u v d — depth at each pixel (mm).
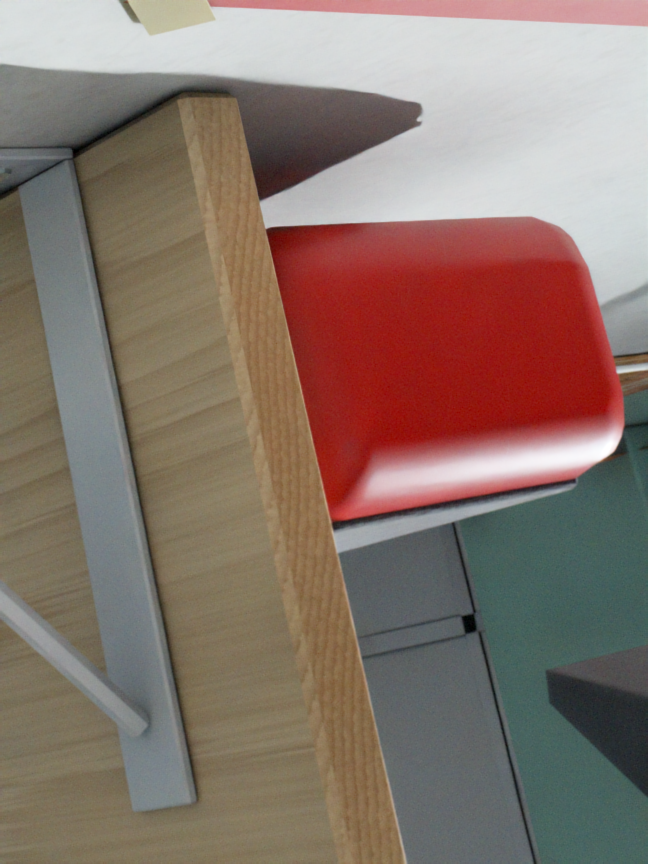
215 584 435
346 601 426
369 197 617
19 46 398
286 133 515
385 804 413
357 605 2770
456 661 2627
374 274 487
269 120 499
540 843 1966
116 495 458
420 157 578
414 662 2684
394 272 492
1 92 425
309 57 452
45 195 483
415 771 2675
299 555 423
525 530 1994
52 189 481
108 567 459
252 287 442
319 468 462
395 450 472
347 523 476
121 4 387
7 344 498
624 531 1901
